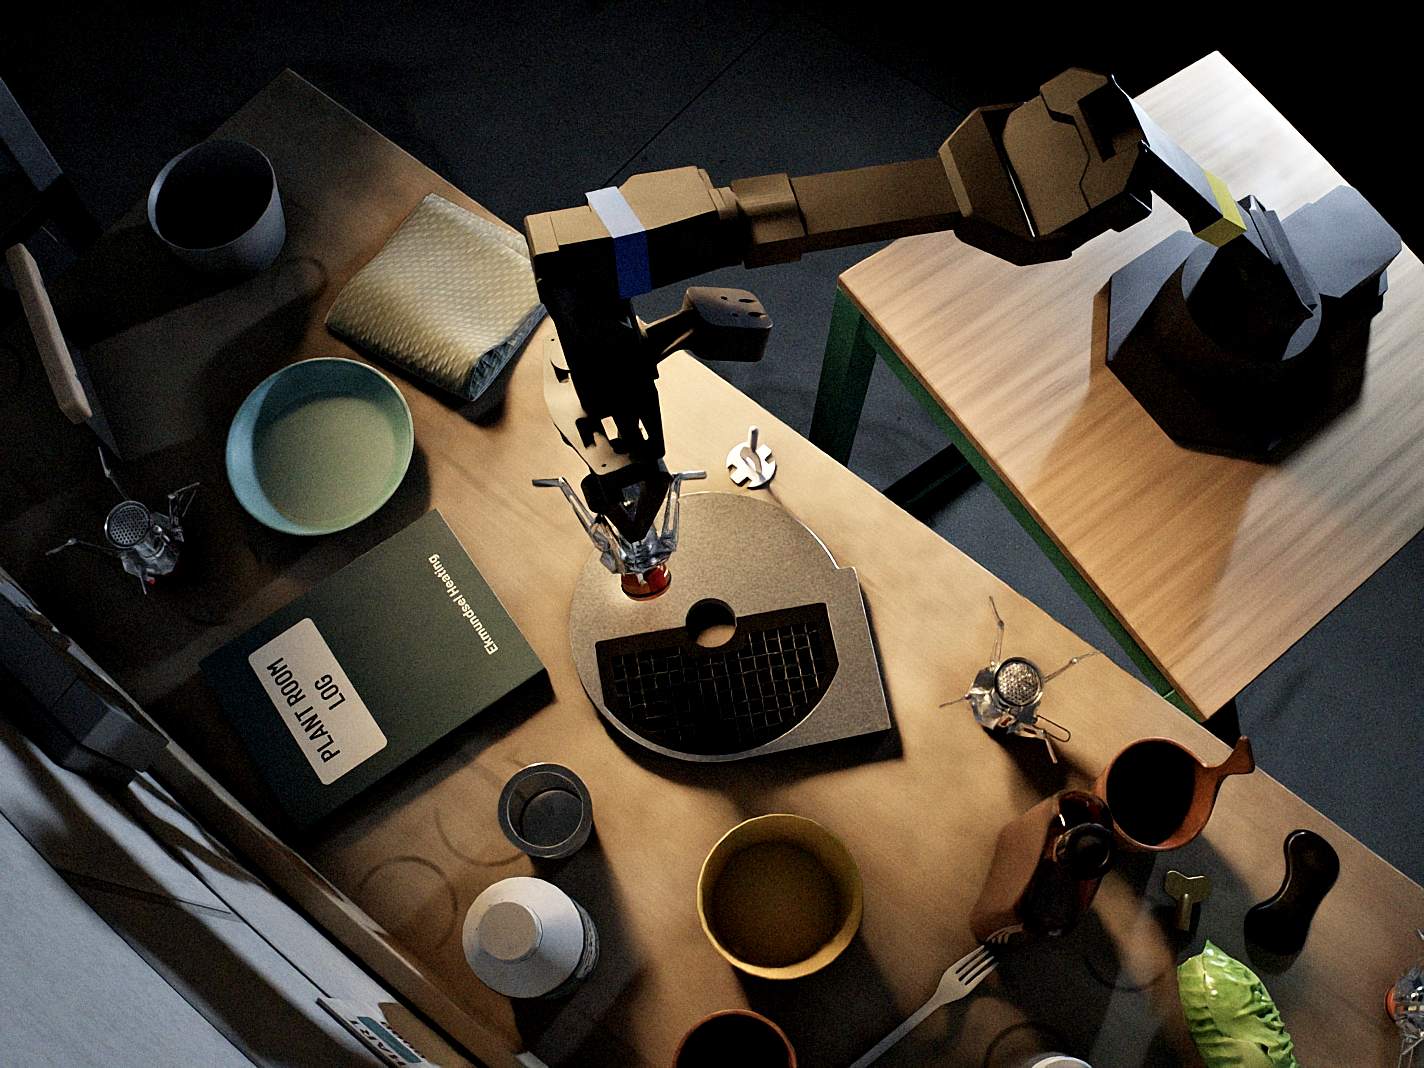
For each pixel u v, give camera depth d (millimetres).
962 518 2010
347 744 915
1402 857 1876
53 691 639
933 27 2354
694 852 927
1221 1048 860
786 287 2128
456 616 956
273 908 765
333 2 2268
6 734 589
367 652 940
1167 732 989
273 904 778
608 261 742
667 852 925
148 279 1050
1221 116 1245
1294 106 2372
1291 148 1240
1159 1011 912
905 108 2280
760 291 2121
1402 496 1113
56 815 535
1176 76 1258
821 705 959
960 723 978
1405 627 2011
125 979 408
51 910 408
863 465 2027
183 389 1017
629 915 907
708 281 2119
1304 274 1088
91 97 2156
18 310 1252
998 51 2347
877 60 2314
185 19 2232
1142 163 763
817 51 2309
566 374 866
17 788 518
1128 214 786
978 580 1020
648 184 775
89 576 955
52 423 996
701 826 934
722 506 1008
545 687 960
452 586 964
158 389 1015
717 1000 891
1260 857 960
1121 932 931
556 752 943
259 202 1081
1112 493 1088
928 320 1131
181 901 596
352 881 896
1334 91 2397
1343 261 1131
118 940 442
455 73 2229
